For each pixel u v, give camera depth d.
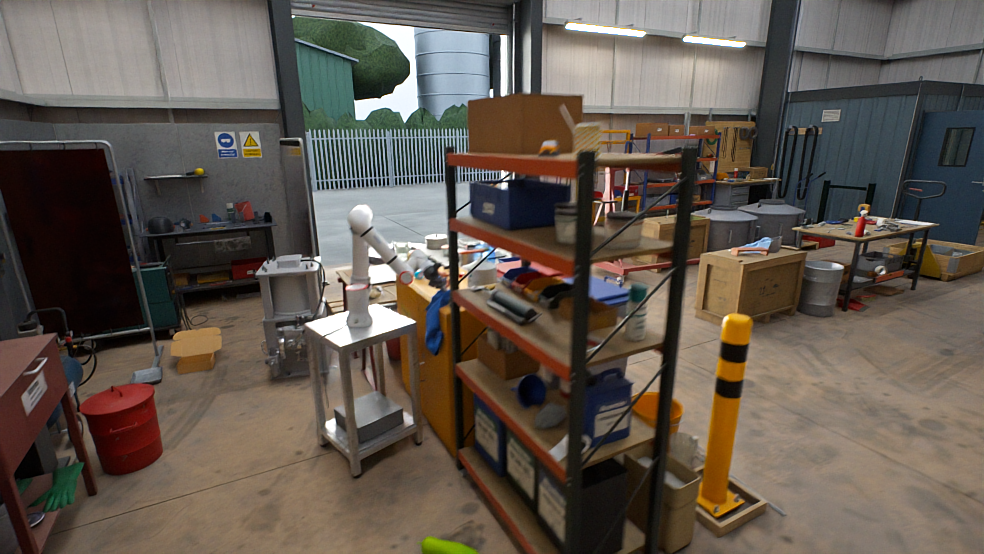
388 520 2.357
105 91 5.235
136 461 2.723
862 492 2.499
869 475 2.621
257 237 6.097
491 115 1.965
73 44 5.028
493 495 2.313
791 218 7.278
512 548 2.187
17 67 4.878
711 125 9.272
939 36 10.817
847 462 2.726
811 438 2.943
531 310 1.957
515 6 6.921
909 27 11.255
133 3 5.168
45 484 2.352
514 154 1.865
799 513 2.366
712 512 2.333
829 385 3.553
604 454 1.782
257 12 5.697
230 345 4.383
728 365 2.186
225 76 5.703
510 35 7.095
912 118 7.838
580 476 1.676
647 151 8.166
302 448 2.913
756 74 9.882
